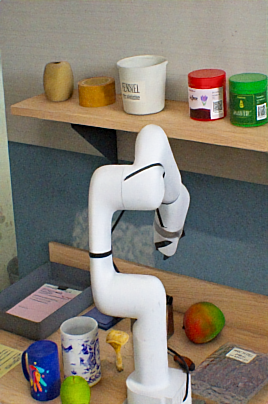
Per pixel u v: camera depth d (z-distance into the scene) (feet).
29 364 7.294
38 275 9.301
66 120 8.017
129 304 6.577
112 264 6.749
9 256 15.005
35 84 9.185
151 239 8.684
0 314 8.458
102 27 8.468
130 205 6.500
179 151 8.238
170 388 6.702
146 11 8.108
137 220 8.740
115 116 7.758
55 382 7.318
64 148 9.131
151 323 6.571
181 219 7.272
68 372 7.454
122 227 8.882
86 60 8.684
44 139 9.280
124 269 8.889
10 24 9.218
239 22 7.533
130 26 8.260
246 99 7.093
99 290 6.632
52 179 9.338
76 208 9.216
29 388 7.515
